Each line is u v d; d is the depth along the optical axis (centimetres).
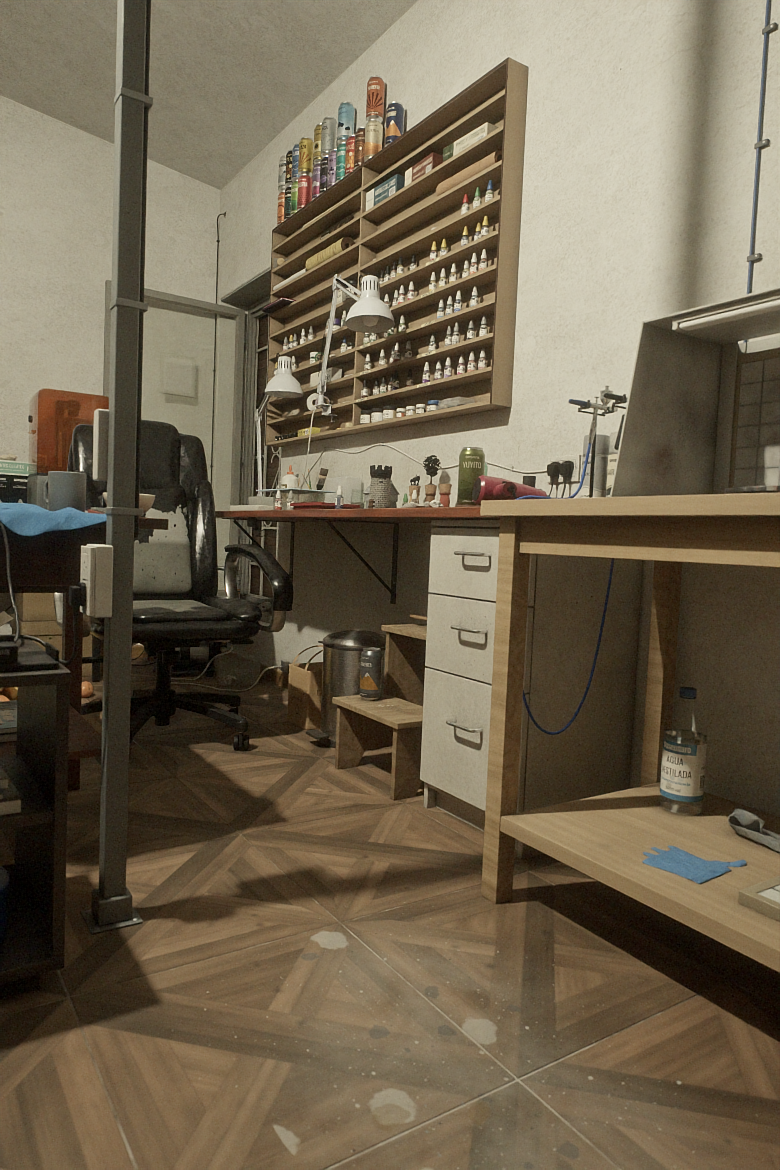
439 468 253.4
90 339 401.8
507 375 231.1
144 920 141.4
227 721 251.9
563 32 215.7
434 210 259.2
